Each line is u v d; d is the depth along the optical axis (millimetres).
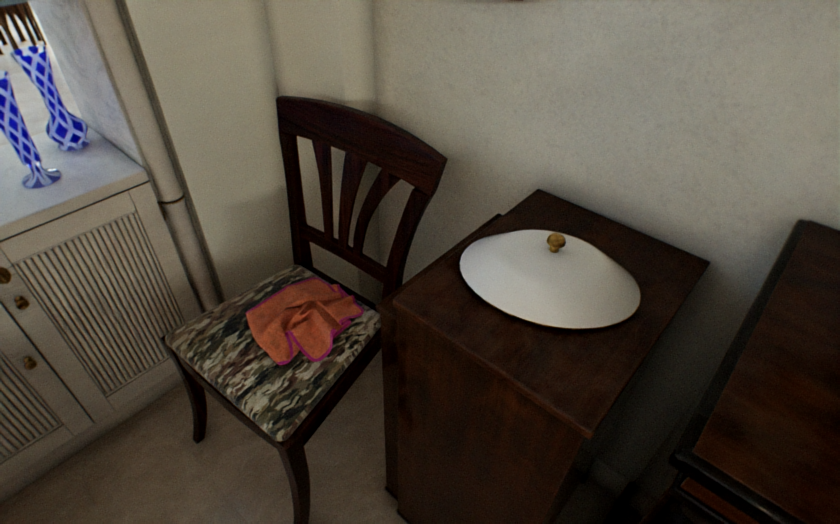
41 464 1373
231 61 1212
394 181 1087
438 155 985
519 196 1080
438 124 1140
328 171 1195
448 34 1000
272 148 1426
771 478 428
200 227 1378
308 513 1227
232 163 1349
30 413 1260
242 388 1073
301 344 1133
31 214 1044
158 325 1431
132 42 1051
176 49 1103
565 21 828
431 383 828
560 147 951
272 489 1365
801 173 705
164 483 1376
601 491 1362
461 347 705
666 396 1072
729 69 704
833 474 431
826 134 665
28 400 1240
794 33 637
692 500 487
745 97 707
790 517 405
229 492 1358
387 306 866
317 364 1116
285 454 1022
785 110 682
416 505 1183
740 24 670
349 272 1584
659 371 1052
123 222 1213
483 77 993
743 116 720
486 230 906
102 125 1261
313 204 1527
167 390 1596
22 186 1124
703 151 780
